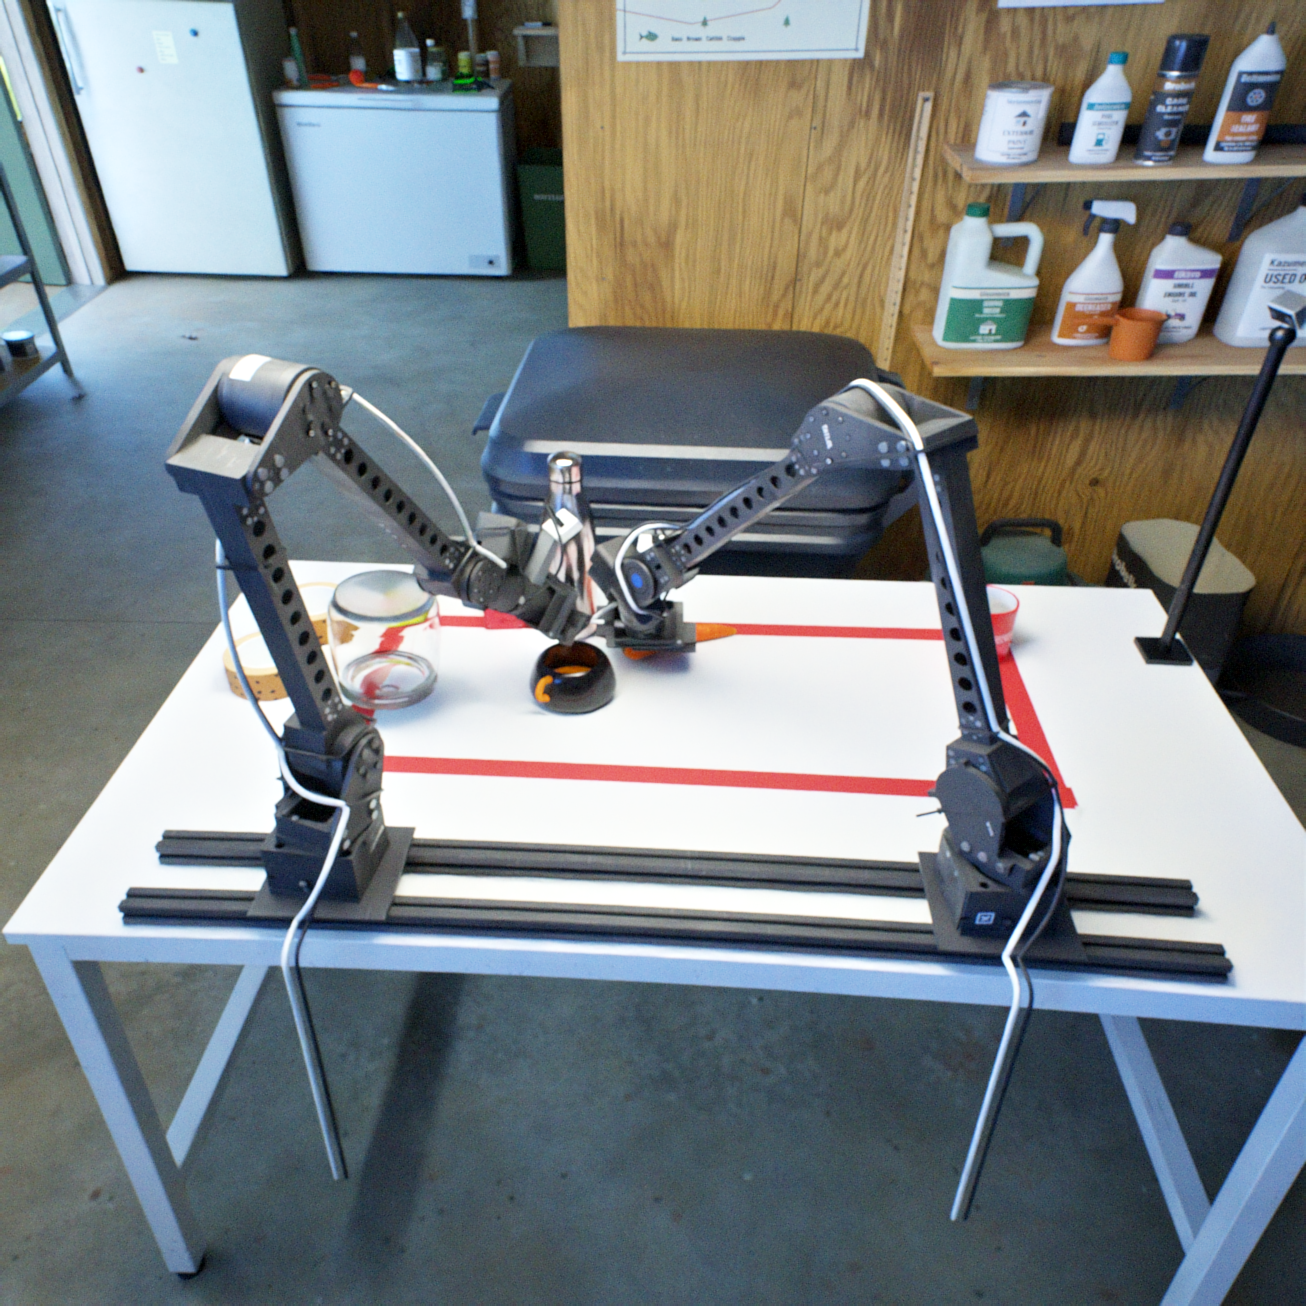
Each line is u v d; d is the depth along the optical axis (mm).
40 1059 1946
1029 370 2238
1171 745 1454
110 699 2773
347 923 1188
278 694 1524
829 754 1434
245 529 928
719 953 1169
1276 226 2213
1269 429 2574
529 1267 1655
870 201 2306
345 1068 1919
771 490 1172
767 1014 2003
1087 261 2253
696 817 1337
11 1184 1771
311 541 3436
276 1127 1835
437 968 1217
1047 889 1113
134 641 2982
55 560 3332
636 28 2142
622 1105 1859
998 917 1134
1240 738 1467
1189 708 1519
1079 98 2192
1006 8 2110
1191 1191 1535
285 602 1033
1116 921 1211
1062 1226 1710
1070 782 1393
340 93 5186
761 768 1411
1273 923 1213
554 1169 1772
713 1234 1692
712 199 2313
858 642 1648
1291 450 2603
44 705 2754
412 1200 1735
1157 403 2544
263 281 5617
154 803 1362
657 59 2170
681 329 2134
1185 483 2658
